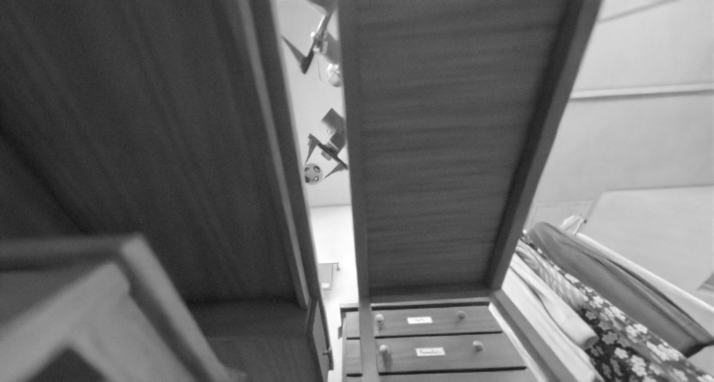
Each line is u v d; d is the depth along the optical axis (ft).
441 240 1.675
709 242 6.830
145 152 1.350
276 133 1.304
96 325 0.580
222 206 1.531
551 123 1.187
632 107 6.721
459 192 1.486
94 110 1.236
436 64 1.139
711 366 7.736
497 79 1.174
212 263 1.776
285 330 1.681
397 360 2.075
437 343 2.197
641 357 2.031
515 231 1.521
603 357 2.299
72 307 0.514
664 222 7.313
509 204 1.506
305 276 1.853
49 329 0.474
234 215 1.566
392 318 2.475
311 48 1.710
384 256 1.744
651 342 1.944
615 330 1.102
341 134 2.282
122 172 1.408
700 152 7.403
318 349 1.872
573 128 6.996
